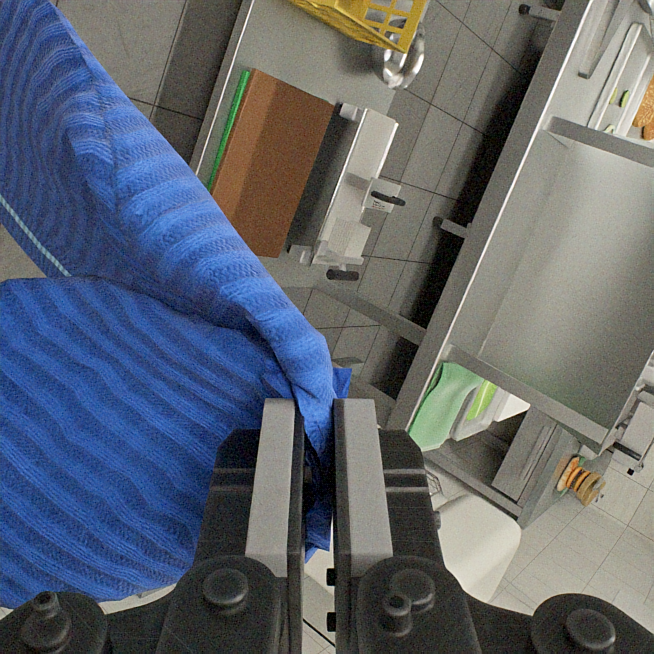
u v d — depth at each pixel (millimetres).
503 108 2939
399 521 93
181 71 1568
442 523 1425
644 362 951
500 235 1076
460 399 1263
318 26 1517
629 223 1013
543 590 2331
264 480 94
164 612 79
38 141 140
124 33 1410
